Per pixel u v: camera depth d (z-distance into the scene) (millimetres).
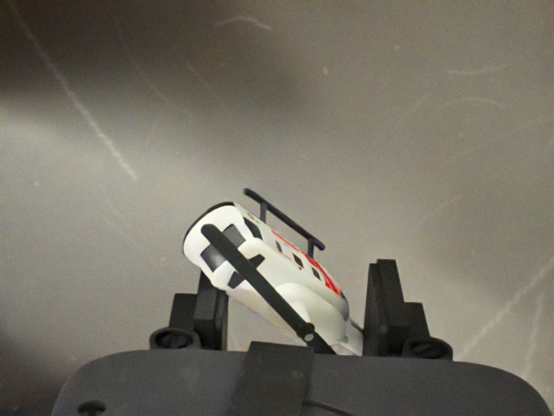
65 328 447
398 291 272
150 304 433
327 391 205
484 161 382
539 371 396
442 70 378
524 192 381
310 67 391
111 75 413
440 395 206
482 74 375
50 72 420
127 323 438
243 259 248
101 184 426
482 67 374
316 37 387
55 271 441
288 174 403
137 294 434
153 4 401
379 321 259
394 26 379
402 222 396
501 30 369
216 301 265
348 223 402
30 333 452
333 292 285
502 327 396
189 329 254
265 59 395
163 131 413
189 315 272
